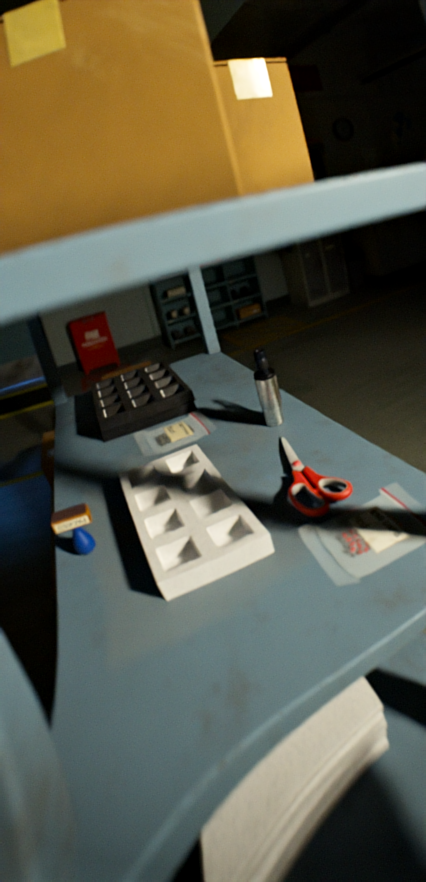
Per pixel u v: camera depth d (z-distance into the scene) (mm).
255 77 459
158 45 281
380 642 280
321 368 3039
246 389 889
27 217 301
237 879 367
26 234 303
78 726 262
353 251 5221
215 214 195
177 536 439
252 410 786
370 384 2595
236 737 238
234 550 401
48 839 193
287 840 389
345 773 422
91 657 312
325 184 217
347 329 3746
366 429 2104
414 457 1759
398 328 3446
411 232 5227
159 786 226
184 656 303
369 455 559
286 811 389
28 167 294
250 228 202
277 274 5117
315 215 215
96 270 176
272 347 3749
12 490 2139
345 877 386
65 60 280
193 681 279
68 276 172
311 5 4071
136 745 245
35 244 304
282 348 3662
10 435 2938
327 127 5237
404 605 308
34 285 167
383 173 232
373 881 382
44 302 169
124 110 289
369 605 319
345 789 420
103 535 498
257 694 261
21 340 4187
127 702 270
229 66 446
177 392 880
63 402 1032
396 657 534
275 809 388
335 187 219
